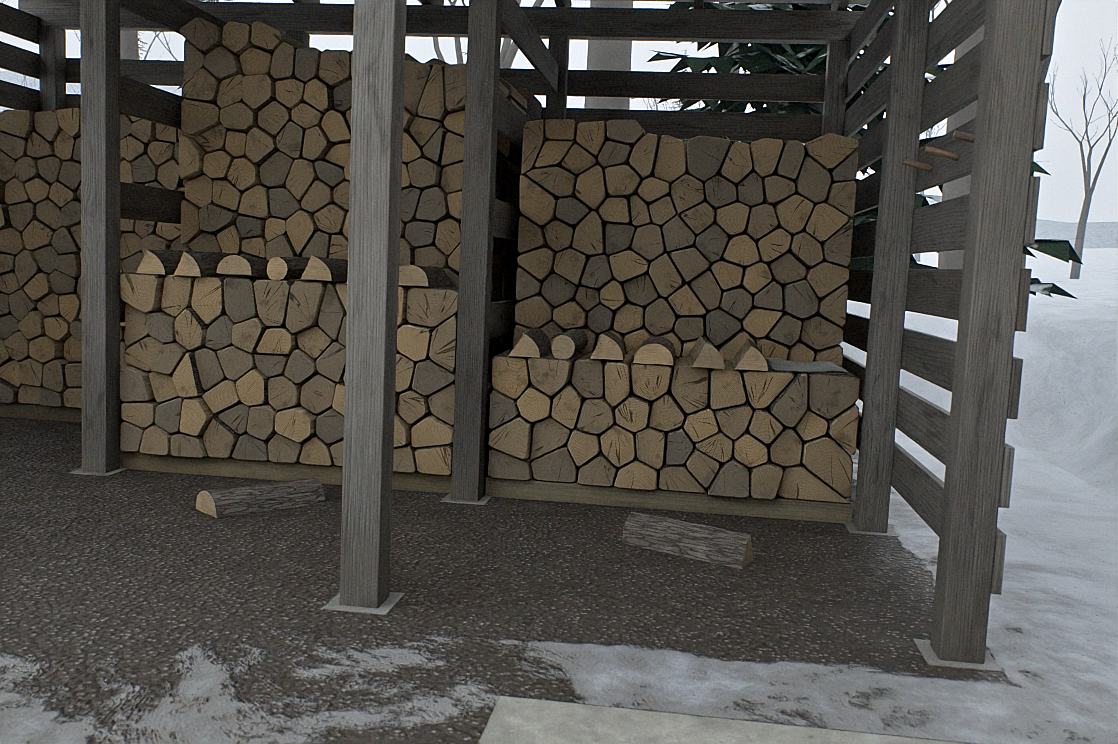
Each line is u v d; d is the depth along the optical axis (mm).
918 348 3042
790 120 5046
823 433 3412
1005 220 2127
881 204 3266
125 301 3664
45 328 4640
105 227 3583
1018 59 2093
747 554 2896
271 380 3630
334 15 5202
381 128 2280
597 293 3905
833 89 4915
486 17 3338
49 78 5430
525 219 3882
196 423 3657
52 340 4642
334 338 3595
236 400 3658
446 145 3912
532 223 3882
